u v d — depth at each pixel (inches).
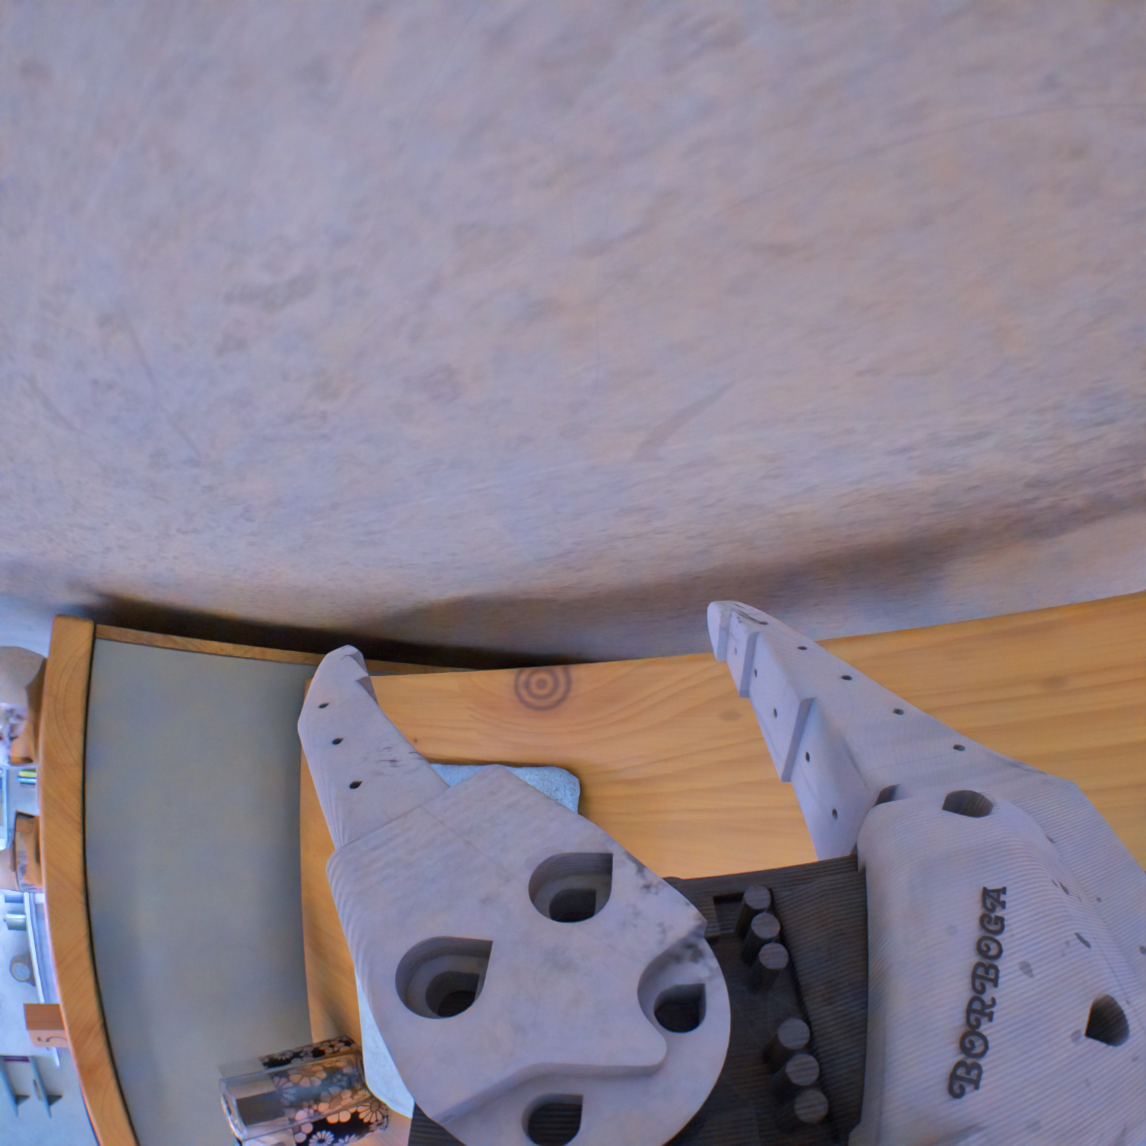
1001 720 4.36
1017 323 3.10
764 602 13.83
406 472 6.11
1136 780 3.23
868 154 2.09
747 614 3.64
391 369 4.15
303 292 3.18
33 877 10.55
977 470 5.64
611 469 6.10
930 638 5.05
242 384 4.15
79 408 4.10
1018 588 12.55
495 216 2.70
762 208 2.57
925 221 2.43
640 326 3.68
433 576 11.00
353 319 3.51
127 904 10.85
